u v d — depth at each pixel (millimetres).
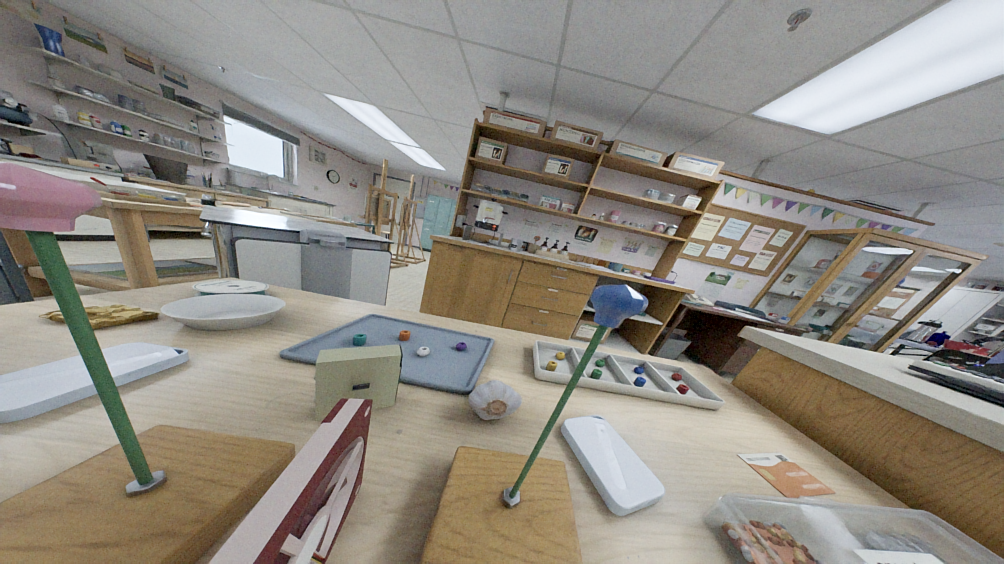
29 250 1142
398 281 2870
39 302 309
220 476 148
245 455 163
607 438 269
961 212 2072
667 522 204
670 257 2025
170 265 1471
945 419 286
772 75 1160
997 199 1773
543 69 1444
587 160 1836
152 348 258
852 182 1966
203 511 132
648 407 366
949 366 385
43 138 2010
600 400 358
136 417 197
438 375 329
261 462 161
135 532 119
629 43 1152
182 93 2641
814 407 407
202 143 2907
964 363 2591
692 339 2345
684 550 186
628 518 201
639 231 1911
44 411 186
